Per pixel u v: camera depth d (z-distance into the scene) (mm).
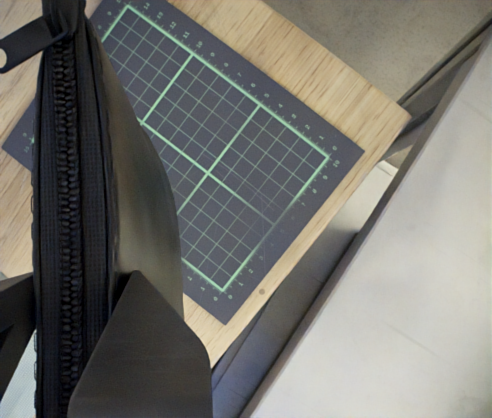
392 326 310
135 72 320
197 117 319
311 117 312
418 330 308
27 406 355
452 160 294
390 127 310
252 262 326
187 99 318
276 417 324
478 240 298
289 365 319
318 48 309
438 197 298
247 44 313
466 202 296
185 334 94
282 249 323
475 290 302
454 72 361
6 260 347
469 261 300
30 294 139
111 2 316
